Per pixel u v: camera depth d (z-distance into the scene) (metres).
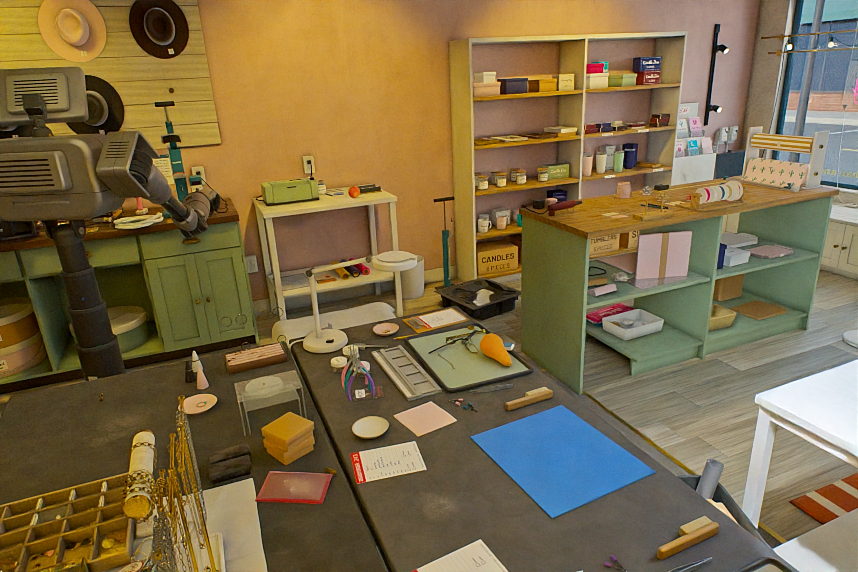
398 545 1.030
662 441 2.740
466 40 4.130
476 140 4.624
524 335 3.610
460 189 4.661
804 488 2.397
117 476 1.206
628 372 3.366
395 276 4.180
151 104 3.755
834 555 1.787
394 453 1.280
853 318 3.898
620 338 3.509
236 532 1.080
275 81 4.016
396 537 1.048
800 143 3.475
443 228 4.859
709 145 5.364
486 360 1.661
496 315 4.218
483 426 1.361
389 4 4.147
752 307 3.817
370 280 4.137
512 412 1.411
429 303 4.529
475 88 4.336
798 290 3.756
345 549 1.029
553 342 3.308
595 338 3.805
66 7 3.430
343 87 4.201
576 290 3.009
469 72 4.173
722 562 0.961
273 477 1.206
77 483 1.239
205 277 3.661
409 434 1.346
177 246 3.541
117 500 1.173
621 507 1.091
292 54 4.004
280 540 1.056
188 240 3.534
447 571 0.970
